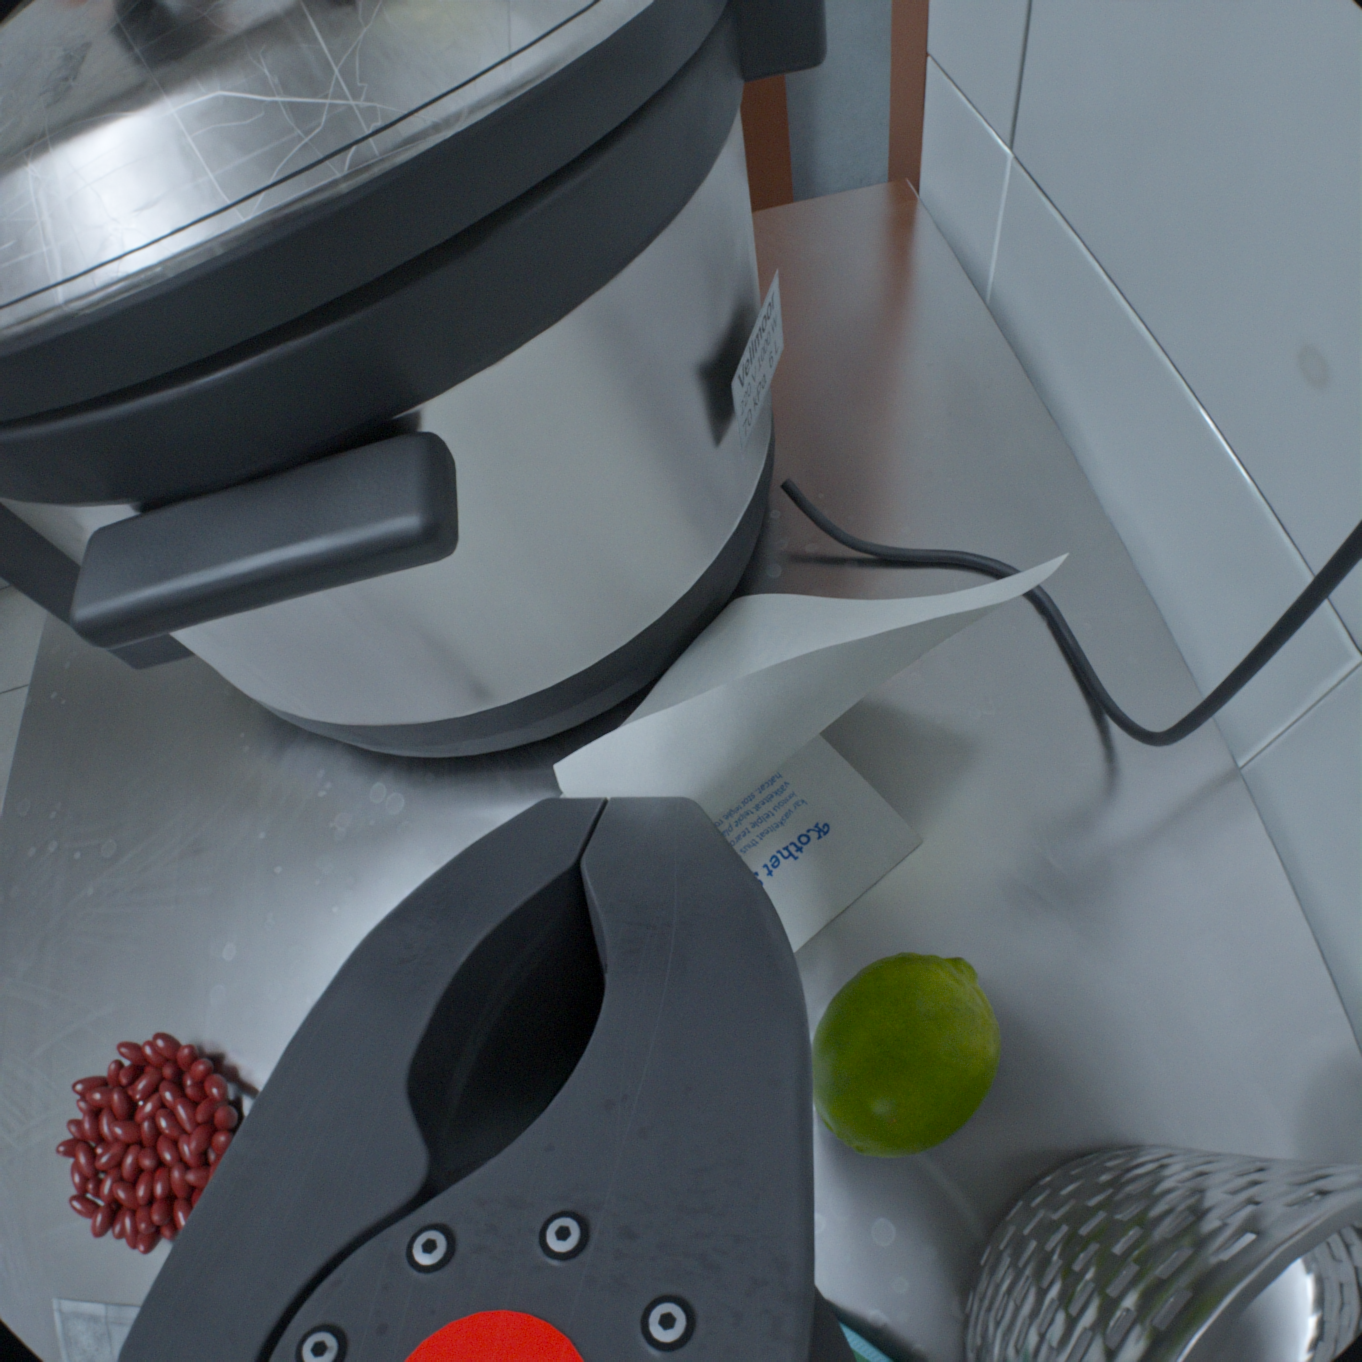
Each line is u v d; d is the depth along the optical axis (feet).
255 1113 0.275
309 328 0.530
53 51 0.488
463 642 0.881
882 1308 0.814
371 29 0.452
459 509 0.723
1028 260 1.309
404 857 1.152
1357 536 0.571
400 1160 0.258
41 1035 1.104
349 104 0.454
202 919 1.155
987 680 1.137
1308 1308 0.719
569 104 0.517
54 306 0.455
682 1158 0.253
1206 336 0.908
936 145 1.549
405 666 0.896
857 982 0.855
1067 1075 0.893
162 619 0.597
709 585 1.088
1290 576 0.866
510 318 0.599
